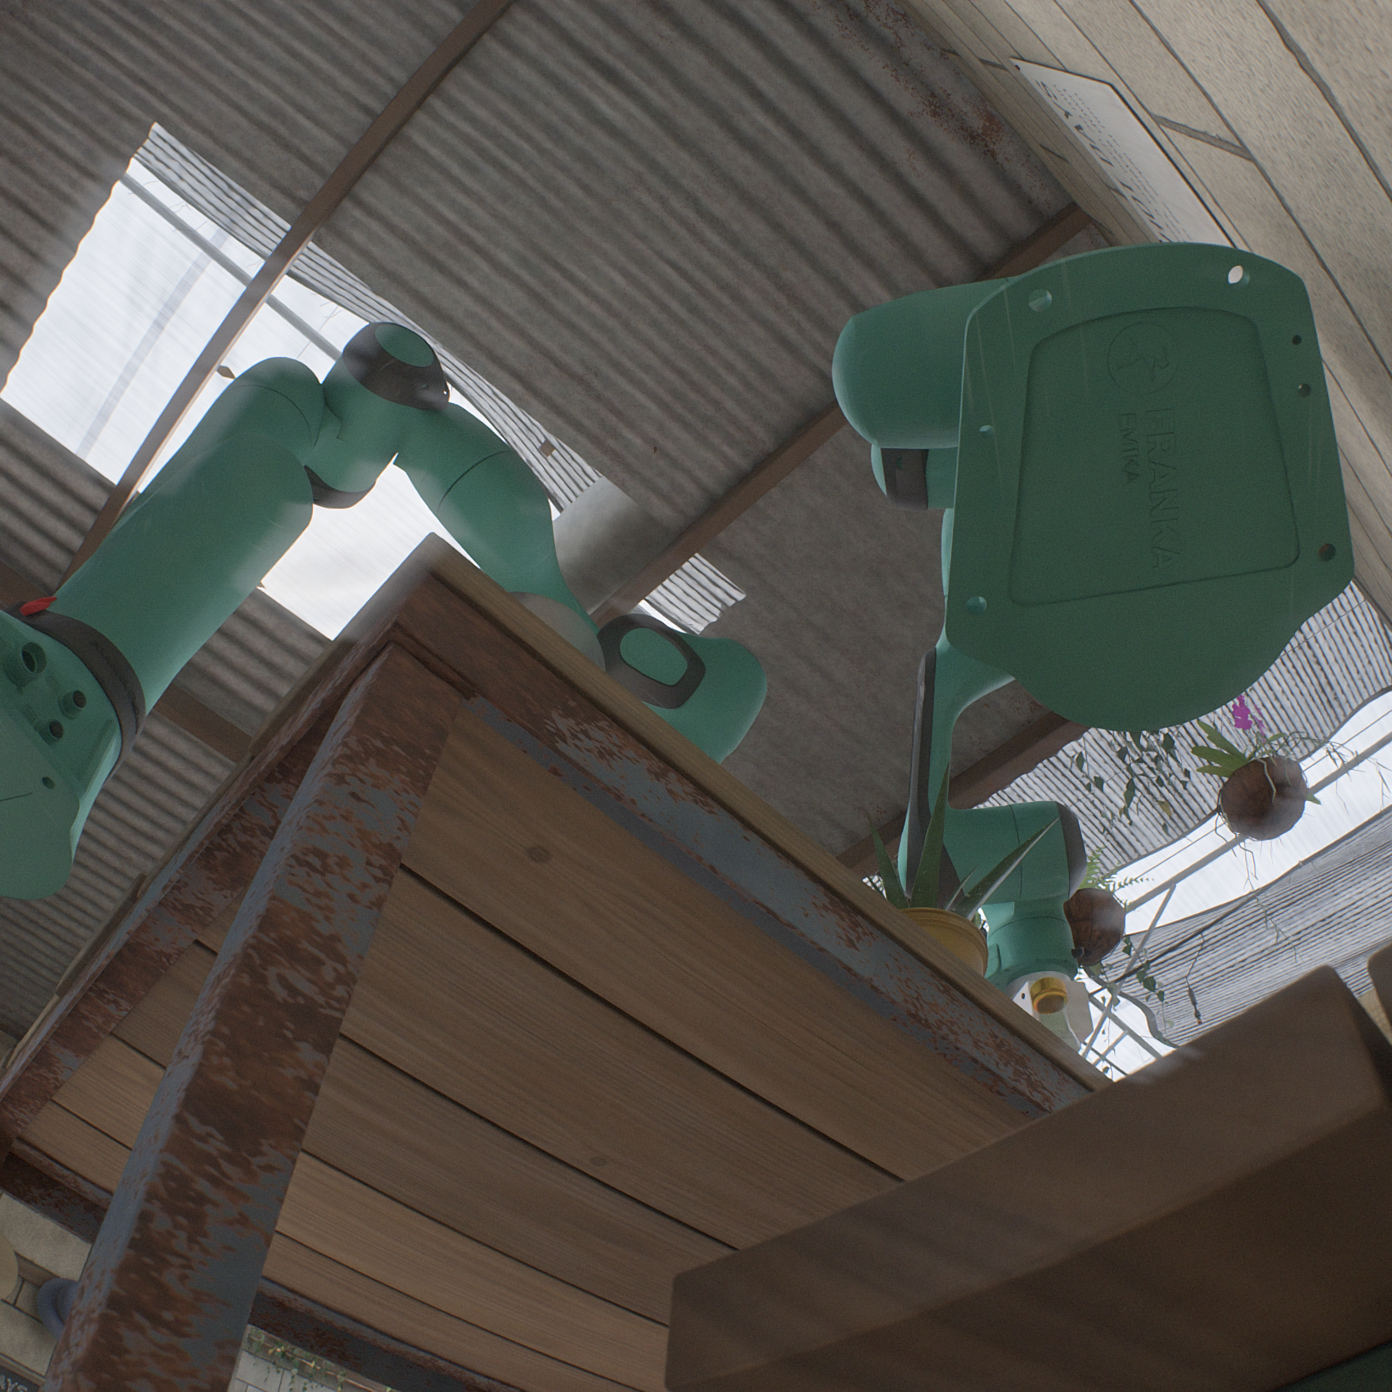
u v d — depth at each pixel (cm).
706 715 110.4
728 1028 59.9
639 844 52.1
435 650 41.6
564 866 53.2
